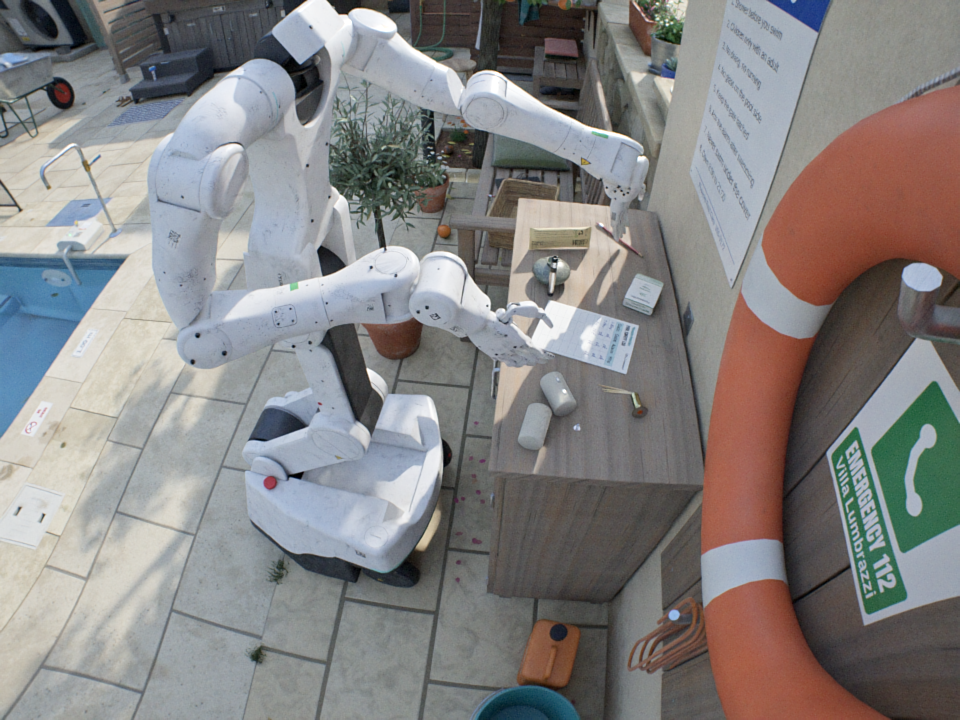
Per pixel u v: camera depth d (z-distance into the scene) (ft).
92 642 4.580
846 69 1.624
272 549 5.584
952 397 1.060
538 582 4.692
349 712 4.416
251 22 15.125
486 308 2.743
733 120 2.891
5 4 20.075
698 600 2.694
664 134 4.695
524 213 4.766
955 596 0.981
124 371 7.263
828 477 1.639
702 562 1.884
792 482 1.911
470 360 7.495
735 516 1.788
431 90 2.969
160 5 14.410
